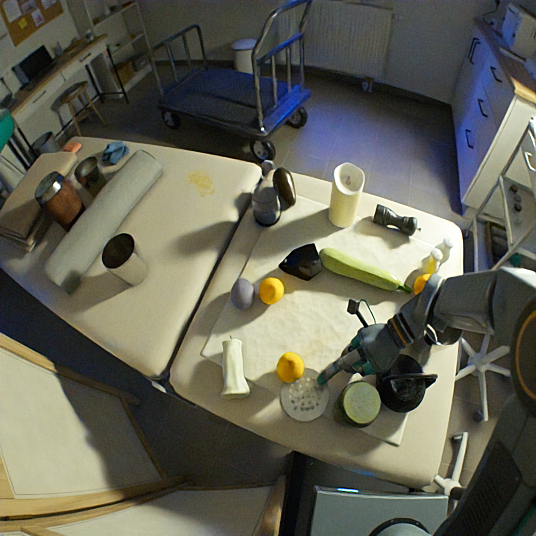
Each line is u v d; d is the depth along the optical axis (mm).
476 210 1551
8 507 265
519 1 1160
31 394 549
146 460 917
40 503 346
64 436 579
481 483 215
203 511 581
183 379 618
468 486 237
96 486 561
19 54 1557
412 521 441
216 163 940
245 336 657
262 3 2103
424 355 609
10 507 270
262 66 2656
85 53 1870
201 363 633
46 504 359
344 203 706
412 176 1830
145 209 868
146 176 873
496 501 182
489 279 281
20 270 797
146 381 1297
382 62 2076
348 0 1768
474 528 198
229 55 2669
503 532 157
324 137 2052
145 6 2360
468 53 1670
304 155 1962
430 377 475
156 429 1189
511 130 1070
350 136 2050
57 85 1751
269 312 681
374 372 519
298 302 689
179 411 1228
